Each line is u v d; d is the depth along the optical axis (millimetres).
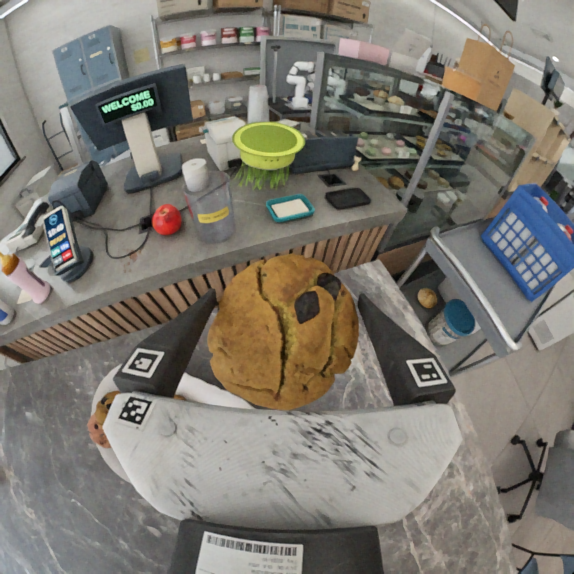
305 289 145
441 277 1026
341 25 1722
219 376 134
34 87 920
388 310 515
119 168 768
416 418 60
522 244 528
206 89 2062
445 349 816
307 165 699
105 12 764
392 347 98
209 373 421
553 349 1256
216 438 56
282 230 563
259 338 131
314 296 138
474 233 718
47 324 416
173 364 89
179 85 494
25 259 487
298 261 152
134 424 54
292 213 581
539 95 1526
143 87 418
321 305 137
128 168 761
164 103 535
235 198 631
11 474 174
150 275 475
